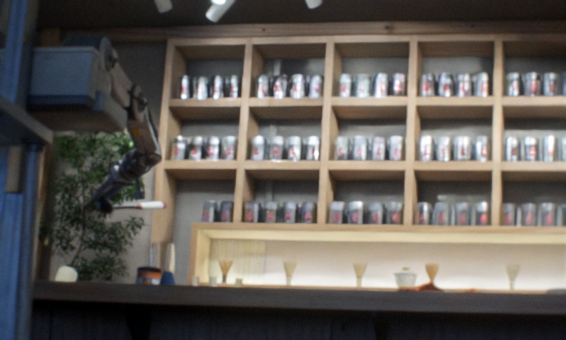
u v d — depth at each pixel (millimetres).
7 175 2580
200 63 5621
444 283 5097
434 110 5209
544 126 5219
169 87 5402
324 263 5226
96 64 2709
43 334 3359
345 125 5410
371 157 5160
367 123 5391
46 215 5430
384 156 5147
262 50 5446
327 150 5181
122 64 5521
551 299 2847
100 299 3085
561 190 5140
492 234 4923
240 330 3244
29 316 2408
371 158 5159
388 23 5248
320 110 5311
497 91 5083
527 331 3083
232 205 5235
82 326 3340
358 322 3182
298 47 5380
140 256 5290
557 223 5111
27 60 2674
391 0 5012
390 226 4996
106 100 2735
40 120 2813
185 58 5611
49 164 5470
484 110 5163
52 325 3359
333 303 2957
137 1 5185
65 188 5156
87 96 2672
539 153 5017
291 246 5275
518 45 5175
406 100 5159
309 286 5009
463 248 5114
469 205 5021
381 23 5255
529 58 5302
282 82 5309
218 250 5333
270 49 5427
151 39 5478
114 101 2789
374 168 5121
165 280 3292
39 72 2701
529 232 4868
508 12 5051
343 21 5281
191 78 5426
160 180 5310
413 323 3151
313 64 5508
